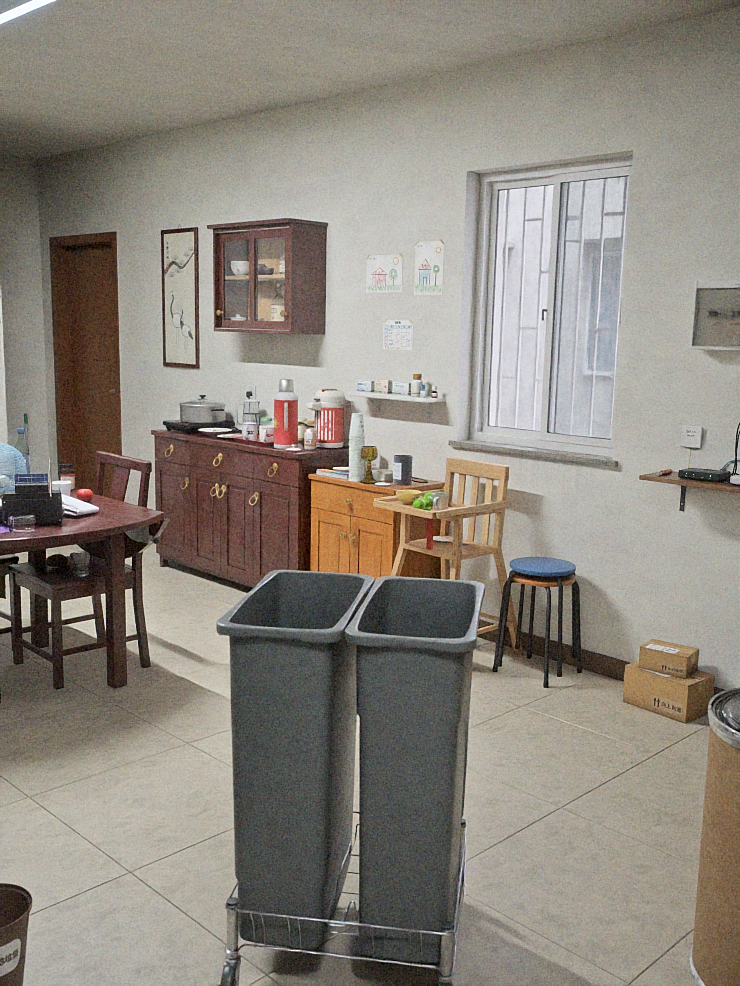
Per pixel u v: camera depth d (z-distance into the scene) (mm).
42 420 7854
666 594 4154
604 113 4123
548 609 4198
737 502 3892
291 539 5190
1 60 4703
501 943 2475
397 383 5013
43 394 7830
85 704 3941
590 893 2703
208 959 2389
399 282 5035
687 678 3934
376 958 2405
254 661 2119
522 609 4541
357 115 5122
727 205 3797
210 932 2496
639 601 4248
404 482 4803
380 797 2137
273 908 2229
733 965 2226
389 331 5121
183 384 6493
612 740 3709
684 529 4064
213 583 5801
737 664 3965
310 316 5376
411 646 2037
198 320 6284
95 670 4323
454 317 4806
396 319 5080
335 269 5360
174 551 5994
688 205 3906
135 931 2492
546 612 4206
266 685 2124
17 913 2256
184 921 2536
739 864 2189
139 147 6555
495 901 2653
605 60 4096
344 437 5452
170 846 2893
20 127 6332
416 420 5056
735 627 3954
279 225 5267
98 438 7564
